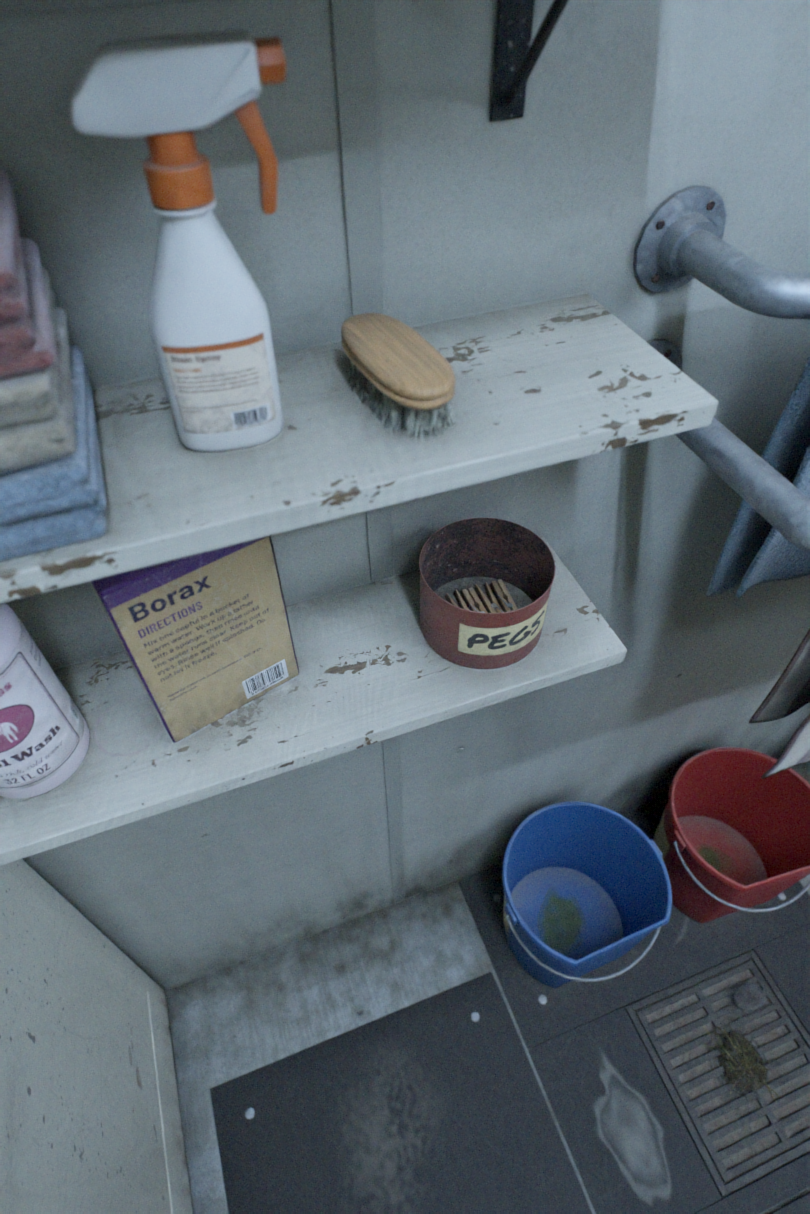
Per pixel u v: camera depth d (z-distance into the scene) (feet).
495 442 1.490
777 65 1.683
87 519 1.271
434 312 1.832
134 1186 3.047
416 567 2.520
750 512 2.396
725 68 1.646
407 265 1.718
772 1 1.577
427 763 3.635
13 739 1.758
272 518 1.372
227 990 4.632
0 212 1.115
